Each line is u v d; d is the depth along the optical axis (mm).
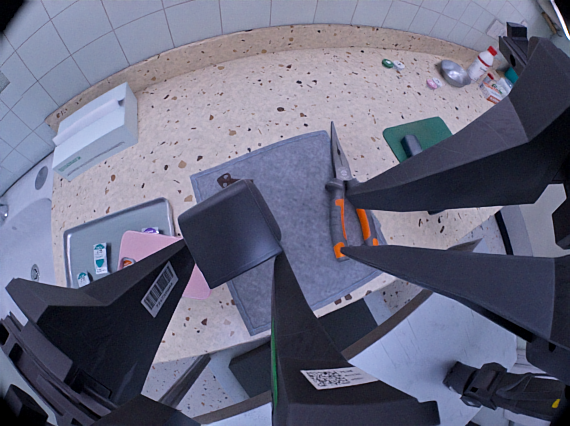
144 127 359
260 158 357
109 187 321
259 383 784
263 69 420
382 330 347
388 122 411
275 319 61
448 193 58
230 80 404
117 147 328
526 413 88
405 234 349
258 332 287
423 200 63
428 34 456
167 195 329
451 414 272
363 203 71
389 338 321
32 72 162
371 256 56
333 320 890
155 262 73
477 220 375
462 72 509
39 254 410
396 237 346
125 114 302
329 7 350
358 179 367
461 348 320
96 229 296
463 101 485
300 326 57
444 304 343
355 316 901
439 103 458
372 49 489
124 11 202
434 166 50
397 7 359
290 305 64
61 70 215
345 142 384
